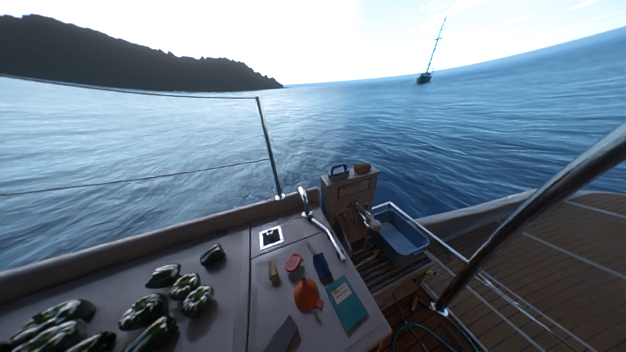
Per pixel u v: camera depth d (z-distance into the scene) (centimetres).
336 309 59.2
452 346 122.7
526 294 218.6
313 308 60.7
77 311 64.7
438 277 181.1
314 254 79.1
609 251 272.9
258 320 59.0
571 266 250.9
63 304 65.1
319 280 68.7
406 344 121.8
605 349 191.2
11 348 61.9
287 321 56.1
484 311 159.9
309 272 71.8
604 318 209.7
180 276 73.6
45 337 59.3
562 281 234.4
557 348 167.1
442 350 120.8
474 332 148.3
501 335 148.9
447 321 132.5
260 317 59.6
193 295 58.8
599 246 278.4
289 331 54.0
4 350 61.1
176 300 63.6
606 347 192.4
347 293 63.2
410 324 127.3
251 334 56.4
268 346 51.8
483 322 153.8
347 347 52.6
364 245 131.8
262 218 102.9
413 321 131.4
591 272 246.8
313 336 54.7
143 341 53.9
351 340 53.7
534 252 264.1
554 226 305.6
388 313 134.9
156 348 54.8
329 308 60.5
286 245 85.0
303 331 55.8
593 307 216.2
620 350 192.5
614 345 194.4
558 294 222.3
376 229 87.5
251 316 60.2
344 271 71.5
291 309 60.8
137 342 54.0
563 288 228.1
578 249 272.3
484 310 160.5
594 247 276.6
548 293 221.9
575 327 200.3
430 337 125.1
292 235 90.0
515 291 220.0
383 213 146.8
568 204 350.8
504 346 144.3
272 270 69.6
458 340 125.1
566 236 289.9
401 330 125.0
